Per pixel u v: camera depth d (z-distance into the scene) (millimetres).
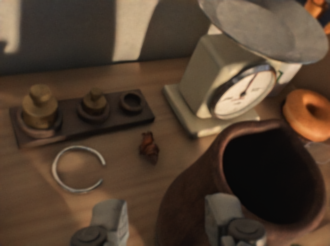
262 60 455
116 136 466
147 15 517
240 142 312
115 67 556
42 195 382
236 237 105
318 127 544
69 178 405
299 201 294
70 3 440
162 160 463
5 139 413
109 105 483
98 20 483
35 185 387
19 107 435
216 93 452
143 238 384
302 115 547
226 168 360
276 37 433
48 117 402
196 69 471
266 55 361
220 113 506
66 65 525
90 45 514
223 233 113
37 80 489
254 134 302
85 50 518
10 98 455
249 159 342
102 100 449
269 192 342
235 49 447
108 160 437
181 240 304
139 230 389
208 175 263
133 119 479
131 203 408
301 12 471
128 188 420
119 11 487
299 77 659
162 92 550
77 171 414
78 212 382
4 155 400
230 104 497
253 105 523
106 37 515
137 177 434
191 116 509
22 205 368
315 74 627
